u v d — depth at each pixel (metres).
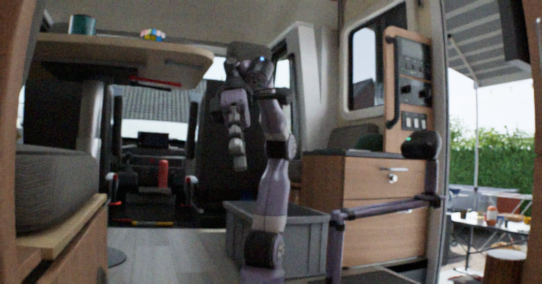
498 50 2.715
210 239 1.549
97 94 1.098
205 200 1.961
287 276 1.049
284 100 0.565
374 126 1.668
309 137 2.013
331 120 2.071
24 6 0.187
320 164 1.330
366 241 1.195
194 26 2.738
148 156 2.476
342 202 1.164
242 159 0.520
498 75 3.263
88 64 0.998
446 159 1.269
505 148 5.811
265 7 2.817
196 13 2.705
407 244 1.269
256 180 1.904
